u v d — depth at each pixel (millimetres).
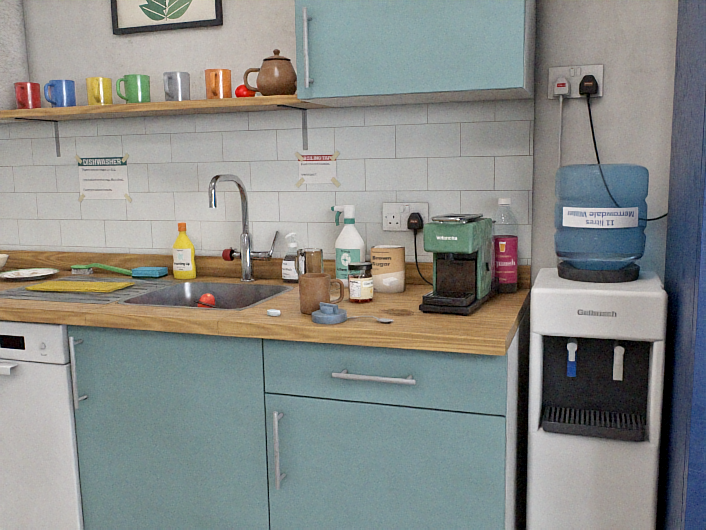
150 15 2328
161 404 1850
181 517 1885
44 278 2412
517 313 1724
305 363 1691
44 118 2392
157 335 1821
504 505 1590
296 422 1724
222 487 1827
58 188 2558
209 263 2383
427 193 2110
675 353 1605
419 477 1638
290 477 1754
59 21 2456
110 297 2026
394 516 1675
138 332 1839
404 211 2133
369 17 1774
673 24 1835
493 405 1553
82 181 2517
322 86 1842
